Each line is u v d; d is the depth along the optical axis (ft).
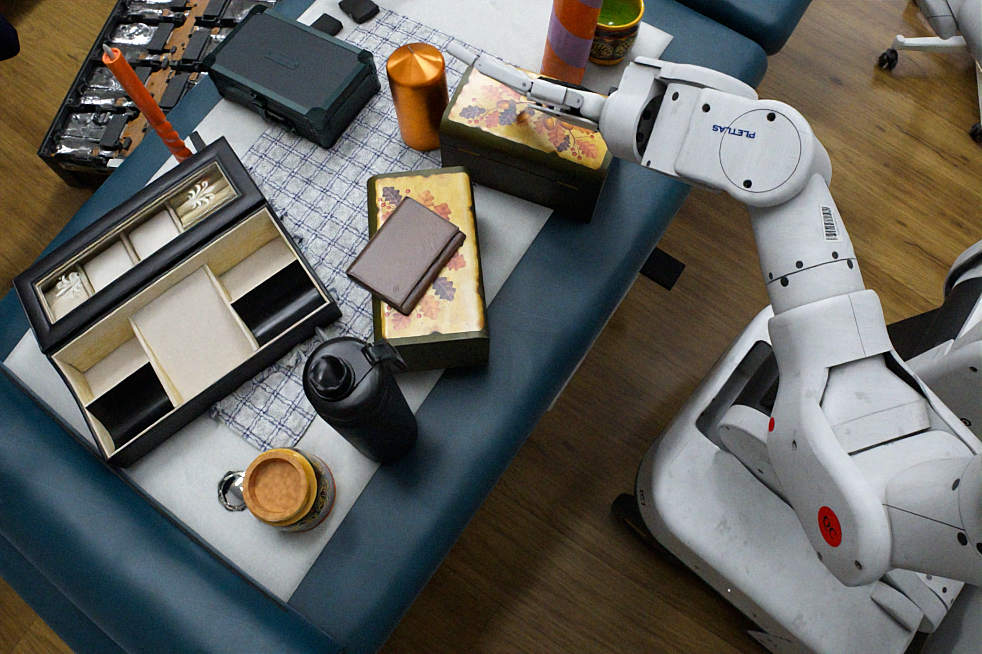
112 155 5.299
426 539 2.441
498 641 4.449
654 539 4.023
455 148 2.700
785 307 1.712
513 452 2.610
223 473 2.511
